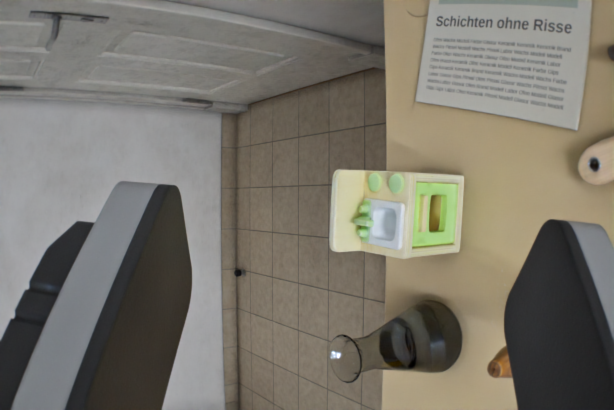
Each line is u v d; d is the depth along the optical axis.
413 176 0.478
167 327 0.061
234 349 2.543
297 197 2.099
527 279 0.065
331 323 1.931
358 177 0.521
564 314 0.053
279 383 2.240
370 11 1.172
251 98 2.268
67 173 2.044
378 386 1.721
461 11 0.521
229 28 1.250
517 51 0.468
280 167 2.199
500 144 0.496
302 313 2.084
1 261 1.877
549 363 0.055
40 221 1.979
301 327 2.092
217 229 2.484
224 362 2.510
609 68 0.392
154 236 0.053
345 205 0.515
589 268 0.051
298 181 2.092
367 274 1.765
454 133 0.544
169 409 2.341
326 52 1.537
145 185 0.058
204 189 2.437
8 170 1.887
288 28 1.273
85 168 2.092
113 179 2.170
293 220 2.125
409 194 0.477
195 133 2.399
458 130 0.539
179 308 0.066
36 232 1.969
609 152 0.379
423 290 0.585
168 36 1.376
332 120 1.906
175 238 0.062
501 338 0.497
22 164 1.923
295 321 2.126
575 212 0.430
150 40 1.383
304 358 2.078
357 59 1.510
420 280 0.589
